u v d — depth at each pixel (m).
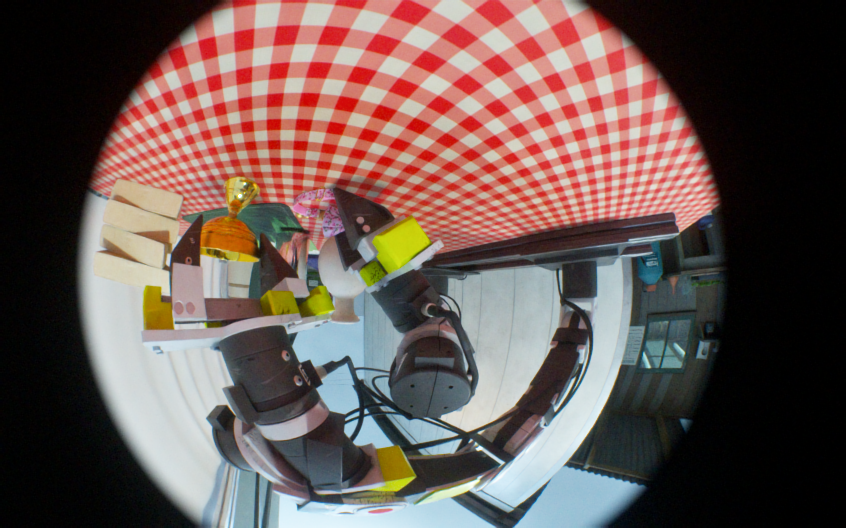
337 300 0.286
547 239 0.211
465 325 0.878
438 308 0.131
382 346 1.795
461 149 0.096
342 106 0.059
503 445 0.108
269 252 0.126
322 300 0.140
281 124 0.059
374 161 0.116
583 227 0.148
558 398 0.116
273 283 0.119
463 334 0.109
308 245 0.283
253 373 0.053
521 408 0.127
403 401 0.110
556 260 0.212
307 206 0.187
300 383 0.071
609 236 0.104
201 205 0.102
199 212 0.114
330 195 0.149
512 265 0.404
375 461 0.067
